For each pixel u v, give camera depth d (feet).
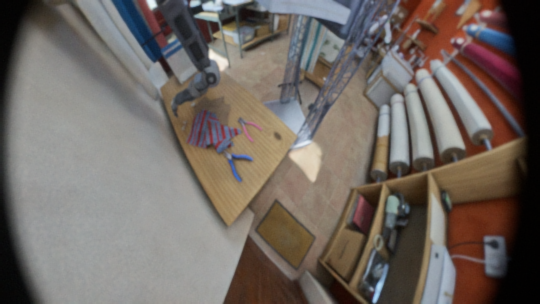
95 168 0.204
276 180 3.685
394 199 1.655
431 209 0.695
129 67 0.428
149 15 1.110
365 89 5.635
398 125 2.654
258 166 1.259
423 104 2.039
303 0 0.644
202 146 1.327
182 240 0.501
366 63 7.641
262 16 7.635
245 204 1.108
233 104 1.583
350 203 3.062
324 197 3.466
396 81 3.495
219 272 0.552
